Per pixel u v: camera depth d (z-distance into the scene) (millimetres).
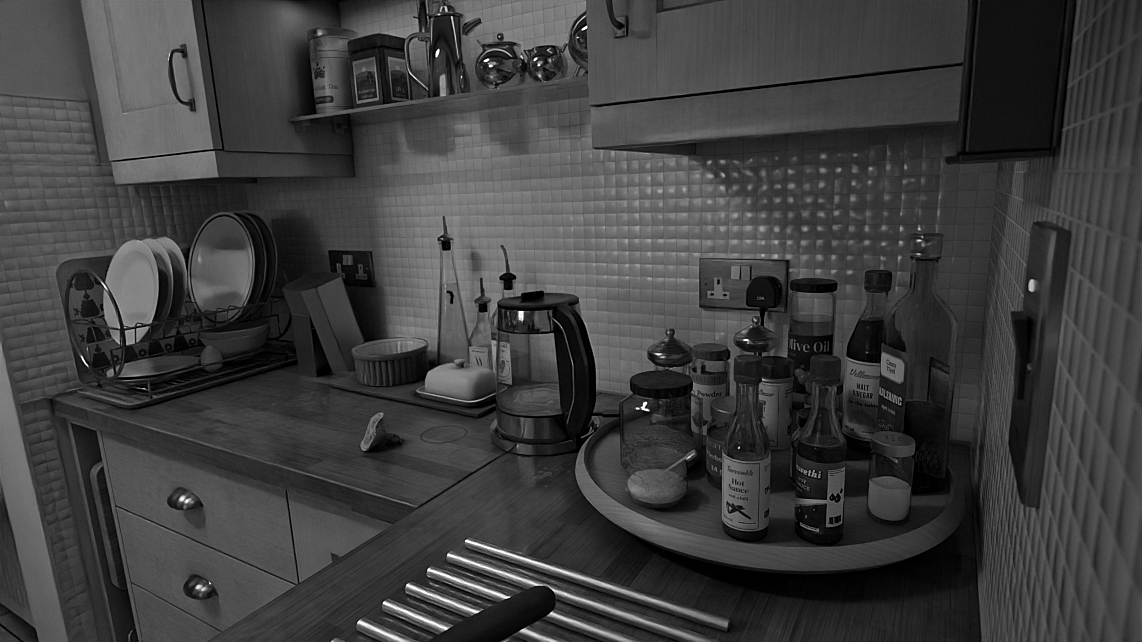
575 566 673
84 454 1393
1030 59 359
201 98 1175
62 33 1331
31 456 1332
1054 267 313
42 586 1428
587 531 740
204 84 1165
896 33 603
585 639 563
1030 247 375
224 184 1647
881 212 934
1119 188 227
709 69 698
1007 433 503
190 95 1190
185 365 1406
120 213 1445
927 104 604
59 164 1340
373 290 1519
